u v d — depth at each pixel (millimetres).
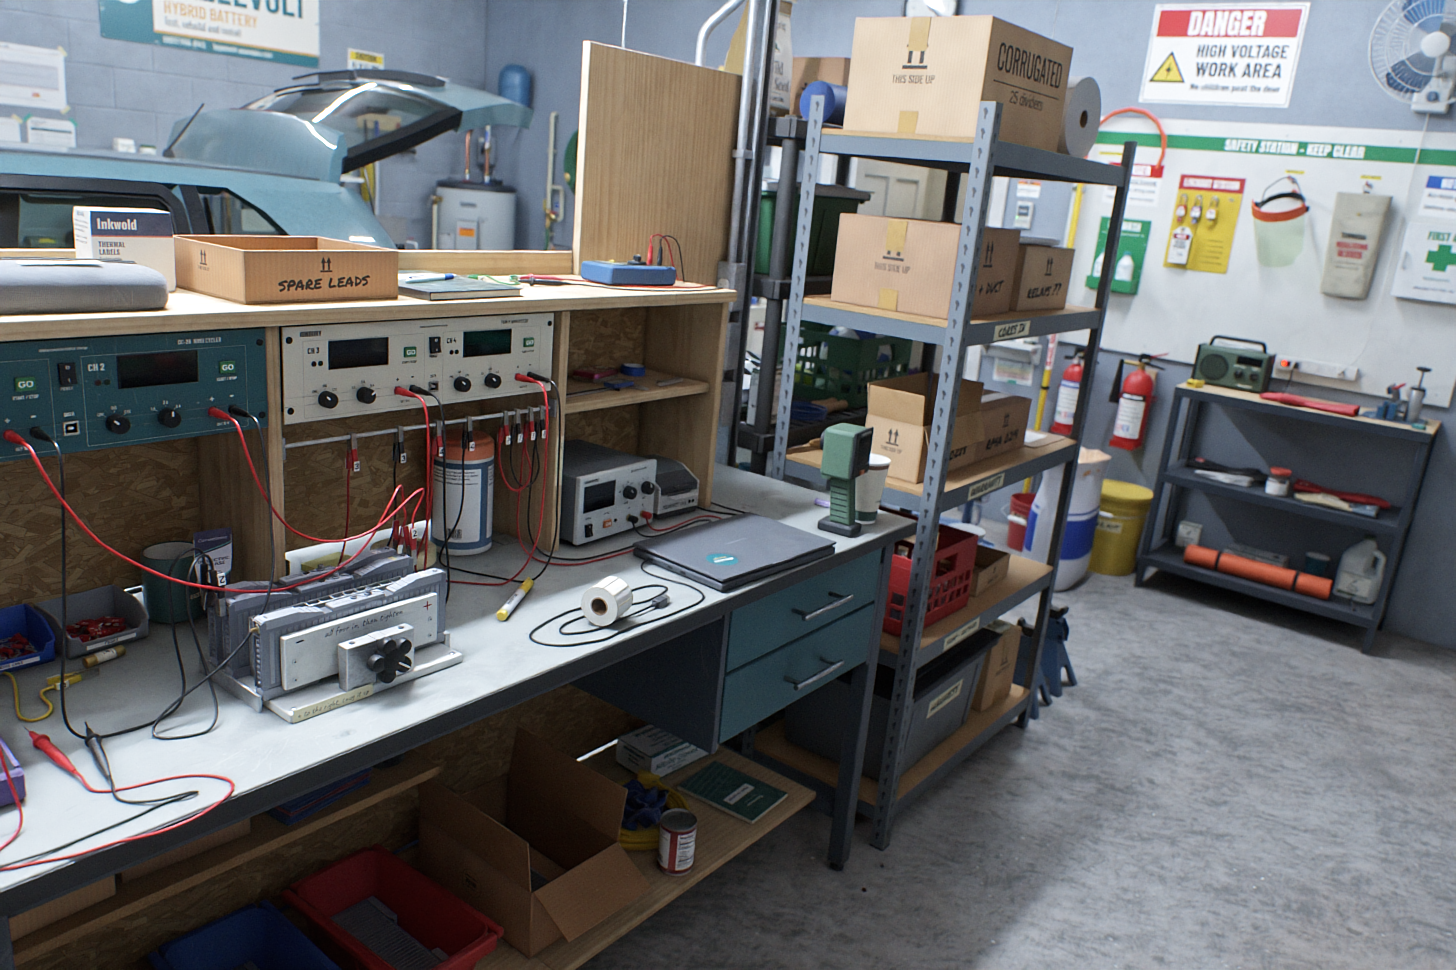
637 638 1599
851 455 2073
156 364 1263
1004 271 2503
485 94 3600
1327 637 4256
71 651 1349
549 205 6939
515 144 7098
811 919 2332
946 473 2353
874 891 2445
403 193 6896
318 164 3224
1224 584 4392
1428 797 3085
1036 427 5125
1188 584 4730
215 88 5800
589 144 2064
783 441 2573
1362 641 4248
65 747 1166
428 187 7034
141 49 5458
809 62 2926
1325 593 4205
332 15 6222
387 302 1507
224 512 1521
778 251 2503
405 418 1819
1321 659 4028
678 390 2092
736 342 2511
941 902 2428
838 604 2058
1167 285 4682
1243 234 4459
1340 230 4167
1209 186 4505
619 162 2139
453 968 1695
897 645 2500
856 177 5741
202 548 1432
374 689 1345
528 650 1508
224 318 1305
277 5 5949
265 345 1369
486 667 1446
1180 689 3656
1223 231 4502
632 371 2158
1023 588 2963
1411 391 3992
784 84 2772
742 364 2571
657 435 2280
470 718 1360
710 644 1866
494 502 1967
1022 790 2929
